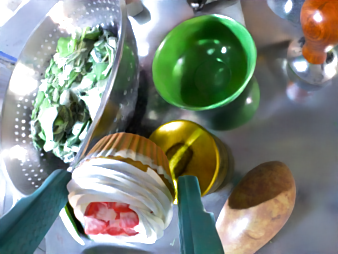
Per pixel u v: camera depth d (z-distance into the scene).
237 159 0.197
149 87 0.261
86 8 0.238
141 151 0.106
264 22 0.210
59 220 0.296
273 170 0.143
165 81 0.206
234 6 0.231
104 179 0.089
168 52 0.209
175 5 0.274
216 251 0.061
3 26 0.367
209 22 0.189
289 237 0.159
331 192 0.150
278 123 0.186
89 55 0.230
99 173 0.092
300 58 0.169
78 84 0.231
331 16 0.097
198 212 0.081
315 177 0.160
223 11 0.237
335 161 0.154
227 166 0.194
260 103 0.197
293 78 0.186
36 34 0.252
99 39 0.226
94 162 0.096
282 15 0.201
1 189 0.486
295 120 0.179
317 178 0.159
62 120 0.190
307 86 0.178
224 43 0.205
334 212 0.145
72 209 0.285
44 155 0.260
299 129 0.176
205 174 0.157
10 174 0.201
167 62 0.212
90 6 0.233
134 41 0.175
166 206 0.103
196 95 0.215
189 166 0.164
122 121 0.177
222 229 0.148
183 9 0.265
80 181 0.095
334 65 0.157
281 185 0.133
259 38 0.210
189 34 0.206
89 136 0.132
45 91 0.258
